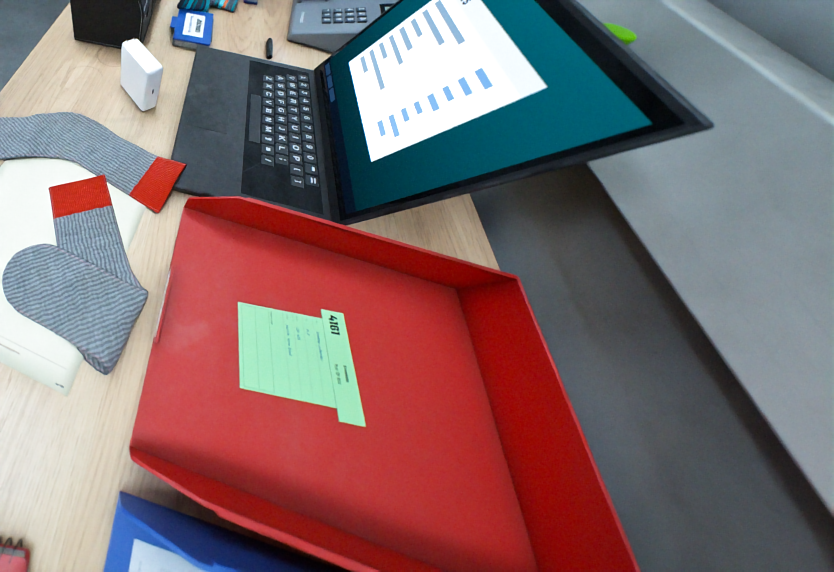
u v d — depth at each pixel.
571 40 0.223
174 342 0.285
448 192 0.257
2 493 0.226
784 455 0.193
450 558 0.221
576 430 0.222
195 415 0.256
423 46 0.334
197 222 0.354
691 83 0.240
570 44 0.223
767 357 0.184
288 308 0.308
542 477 0.231
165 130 0.434
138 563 0.209
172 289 0.311
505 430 0.259
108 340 0.269
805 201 0.186
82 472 0.235
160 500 0.230
